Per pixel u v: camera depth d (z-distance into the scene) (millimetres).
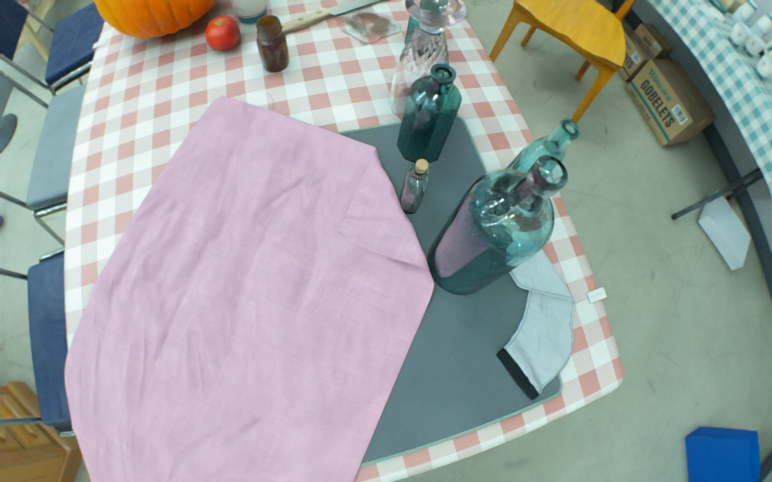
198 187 471
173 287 425
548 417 421
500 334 446
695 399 1176
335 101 538
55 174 747
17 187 1180
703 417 1151
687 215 1460
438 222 485
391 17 616
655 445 1106
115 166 472
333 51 573
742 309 1338
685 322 1281
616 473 1066
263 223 460
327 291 441
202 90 527
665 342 1244
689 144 1626
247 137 501
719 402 1177
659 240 1391
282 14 597
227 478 362
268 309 428
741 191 1384
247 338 418
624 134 1562
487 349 439
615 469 1071
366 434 393
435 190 500
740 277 1395
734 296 1354
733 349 1265
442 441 399
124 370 380
